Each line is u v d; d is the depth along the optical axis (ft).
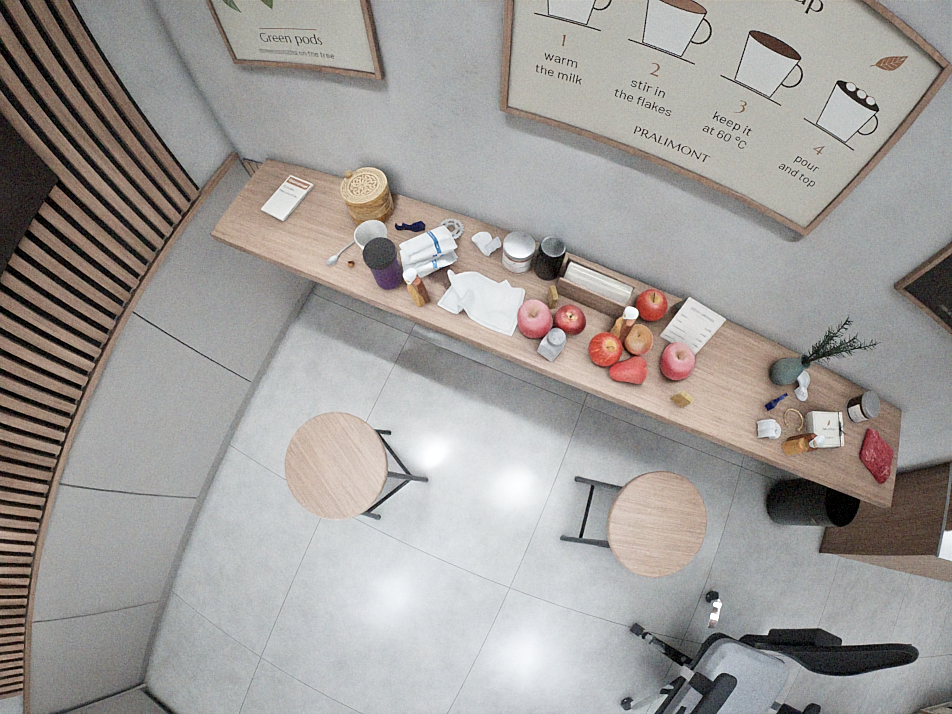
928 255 1.631
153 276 3.671
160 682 4.475
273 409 6.345
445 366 6.599
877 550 3.975
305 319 6.888
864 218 1.793
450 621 5.260
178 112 3.169
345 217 3.751
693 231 2.702
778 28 1.219
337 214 3.766
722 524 5.655
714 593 5.135
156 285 3.783
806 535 5.470
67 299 2.650
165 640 4.826
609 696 4.754
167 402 4.481
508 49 1.988
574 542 5.157
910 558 3.402
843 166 1.605
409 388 6.478
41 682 2.020
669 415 3.103
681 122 1.969
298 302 6.822
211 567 5.401
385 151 3.321
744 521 5.648
